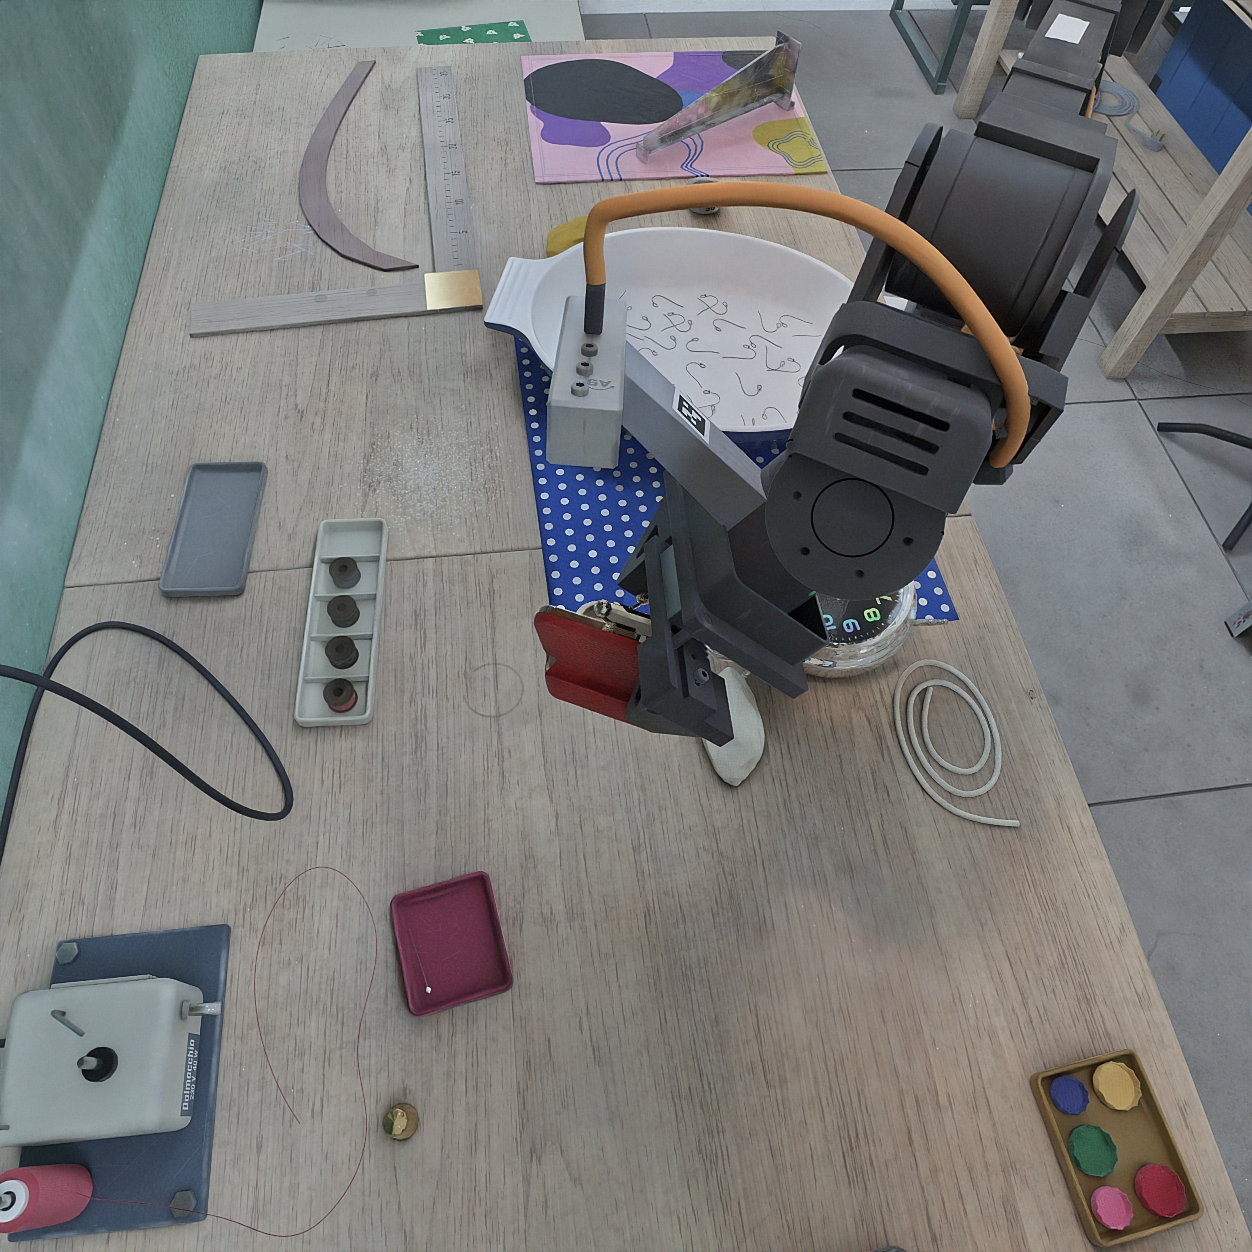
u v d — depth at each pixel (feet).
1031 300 0.934
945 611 2.082
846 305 0.910
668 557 1.223
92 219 2.331
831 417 0.849
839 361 0.833
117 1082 1.360
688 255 2.577
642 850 1.767
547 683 1.380
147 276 2.592
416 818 1.783
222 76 3.168
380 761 1.843
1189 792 4.875
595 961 1.655
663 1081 1.554
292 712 1.892
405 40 3.955
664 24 9.008
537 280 2.391
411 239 2.717
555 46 3.346
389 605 2.038
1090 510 5.875
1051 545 5.711
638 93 3.174
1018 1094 1.561
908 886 1.747
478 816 1.790
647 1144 1.503
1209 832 4.745
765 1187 1.476
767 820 1.807
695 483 1.116
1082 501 5.912
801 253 2.492
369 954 1.646
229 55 3.245
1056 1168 1.502
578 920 1.692
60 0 2.224
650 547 1.257
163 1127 1.373
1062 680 5.200
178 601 2.023
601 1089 1.544
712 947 1.675
